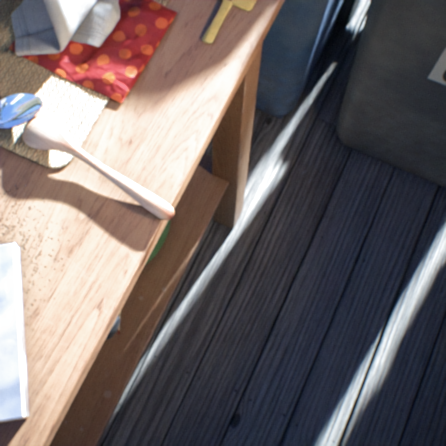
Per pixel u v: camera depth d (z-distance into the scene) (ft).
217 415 4.770
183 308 5.053
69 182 2.393
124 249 2.302
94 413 3.837
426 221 5.314
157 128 2.467
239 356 4.923
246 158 4.199
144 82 2.537
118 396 3.869
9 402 2.070
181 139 2.451
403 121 4.692
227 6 2.643
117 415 4.833
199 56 2.577
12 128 2.459
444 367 4.875
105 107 2.501
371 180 5.413
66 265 2.284
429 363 4.891
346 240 5.229
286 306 5.043
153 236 2.321
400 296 5.064
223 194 4.356
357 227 5.271
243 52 2.581
